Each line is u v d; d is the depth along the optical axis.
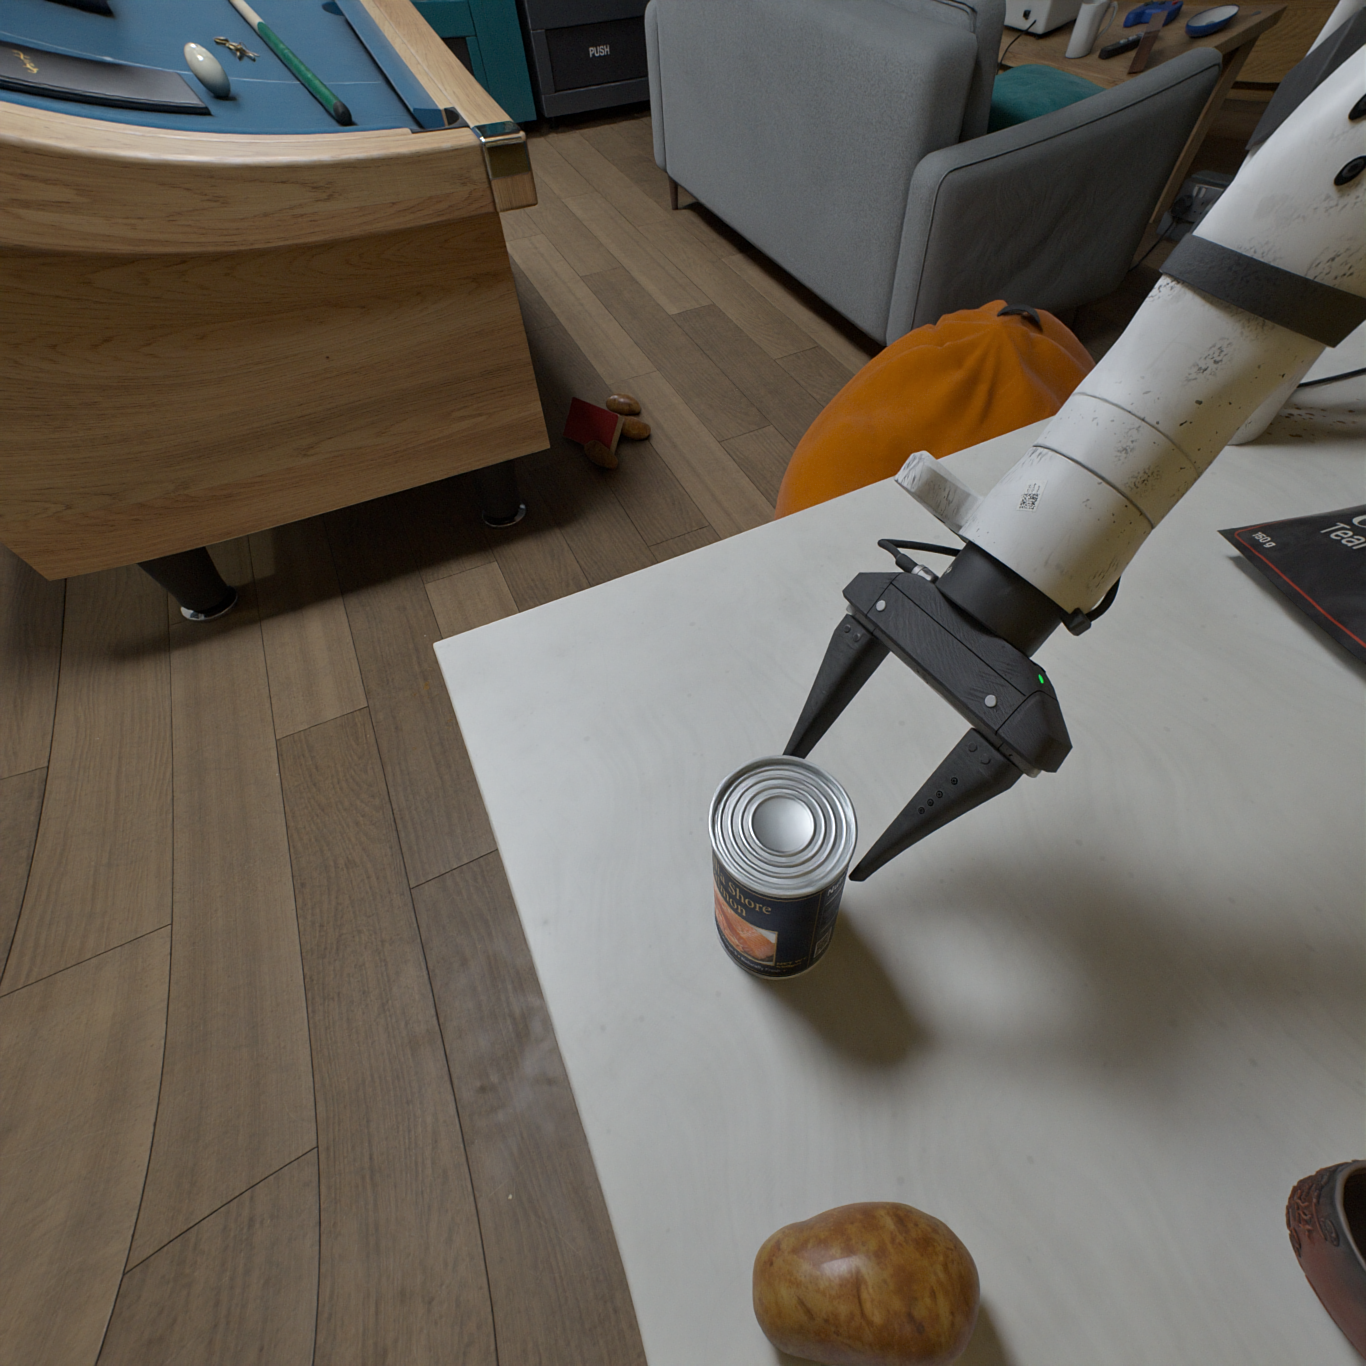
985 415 1.578
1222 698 0.607
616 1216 0.403
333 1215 1.040
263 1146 1.093
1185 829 0.536
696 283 2.829
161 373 1.321
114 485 1.402
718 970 0.480
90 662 1.683
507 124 1.312
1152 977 0.473
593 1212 1.025
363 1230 1.028
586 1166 1.057
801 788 0.428
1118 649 0.643
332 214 1.248
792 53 2.142
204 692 1.621
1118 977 0.473
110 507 1.422
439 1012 1.191
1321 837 0.531
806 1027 0.458
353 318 1.383
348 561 1.880
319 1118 1.108
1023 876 0.516
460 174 1.287
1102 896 0.506
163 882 1.349
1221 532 0.694
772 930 0.421
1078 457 0.341
